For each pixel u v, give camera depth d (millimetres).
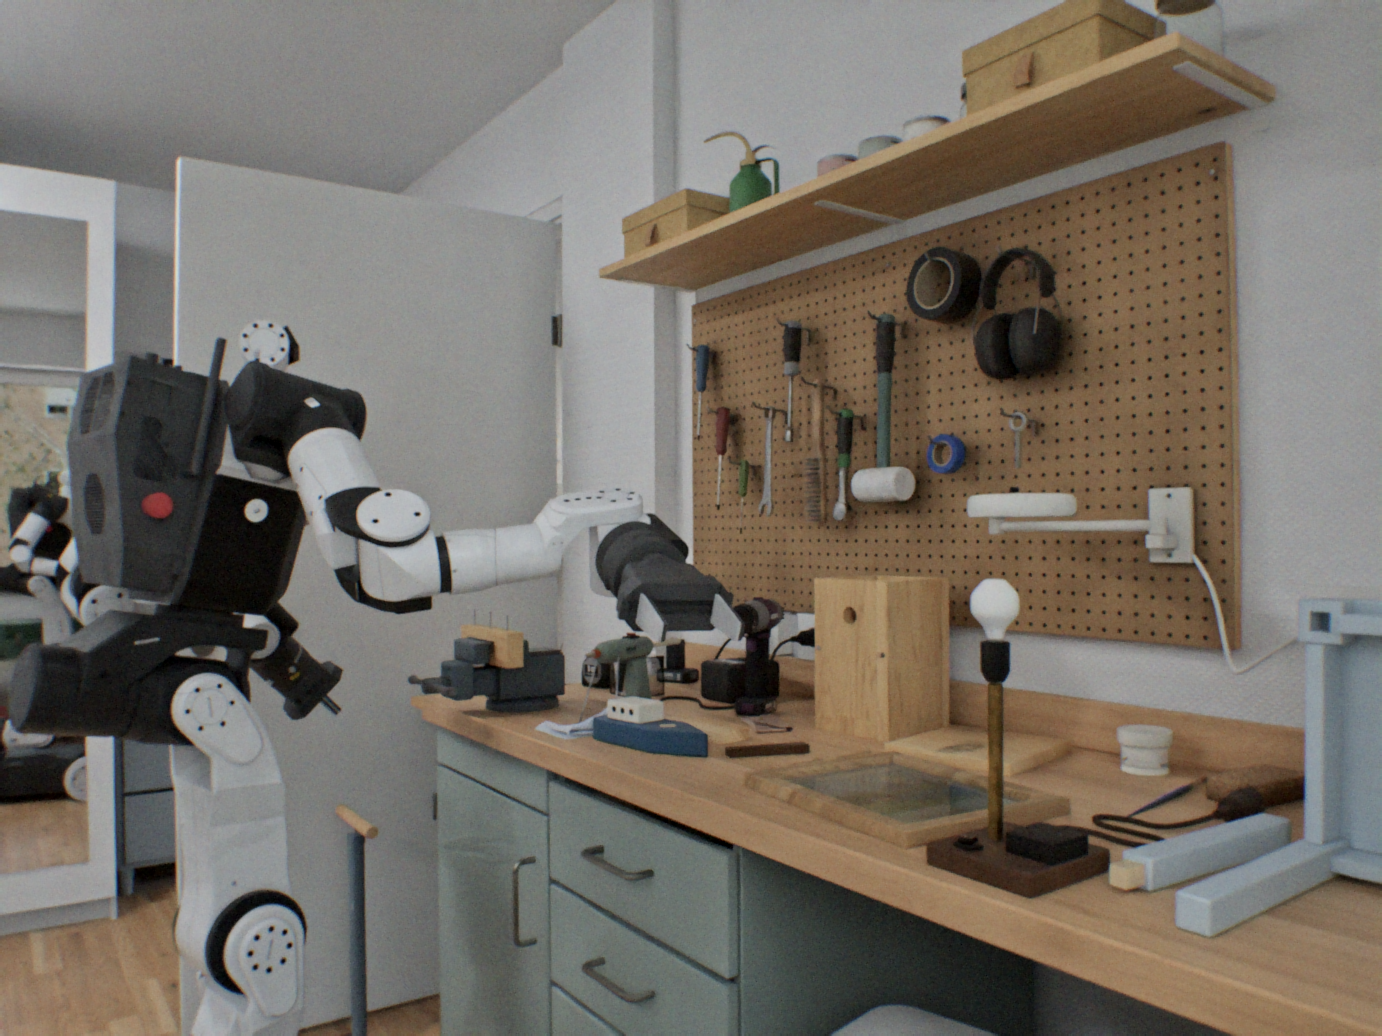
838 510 1819
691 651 2269
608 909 1430
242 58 2766
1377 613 900
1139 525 1356
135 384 1277
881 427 1737
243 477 1347
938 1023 1122
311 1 2472
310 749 2440
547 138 2918
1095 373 1467
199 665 1372
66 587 1573
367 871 2513
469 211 2691
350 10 2521
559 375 7344
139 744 3343
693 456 2282
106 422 1288
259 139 3350
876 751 1469
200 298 2310
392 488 2565
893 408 1791
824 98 1972
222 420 1327
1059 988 1539
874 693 1550
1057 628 1519
